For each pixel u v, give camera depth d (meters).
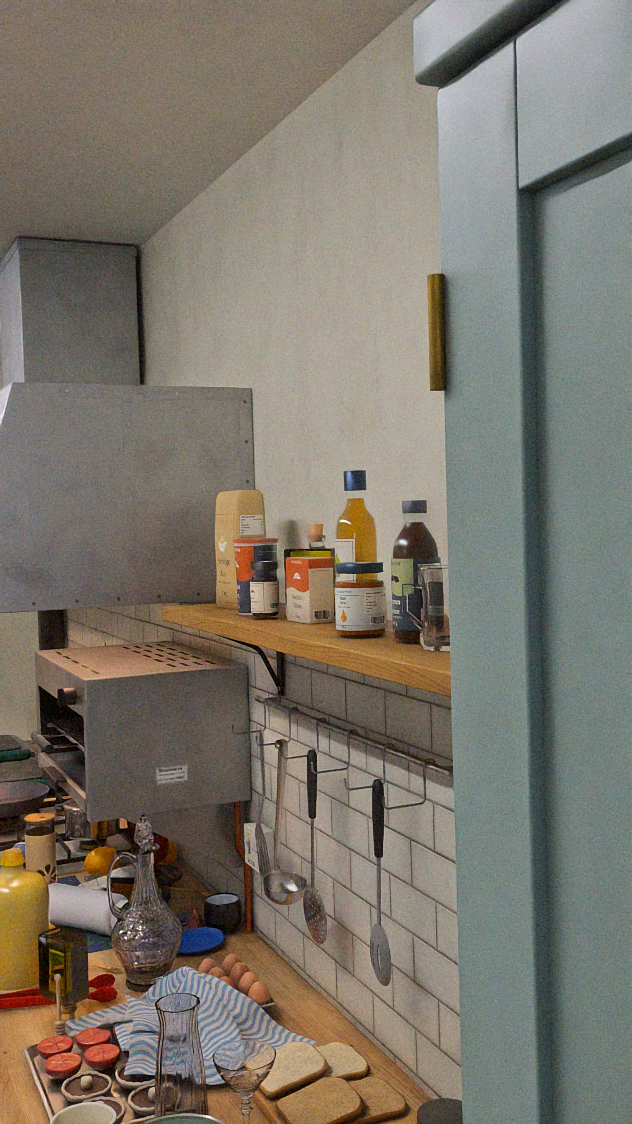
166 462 2.310
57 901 2.527
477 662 0.475
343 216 1.941
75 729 2.701
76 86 1.974
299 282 2.128
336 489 2.015
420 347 1.714
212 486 2.351
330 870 2.090
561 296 0.423
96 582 2.257
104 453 2.257
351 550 1.670
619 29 0.377
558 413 0.427
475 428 0.468
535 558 0.442
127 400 2.272
